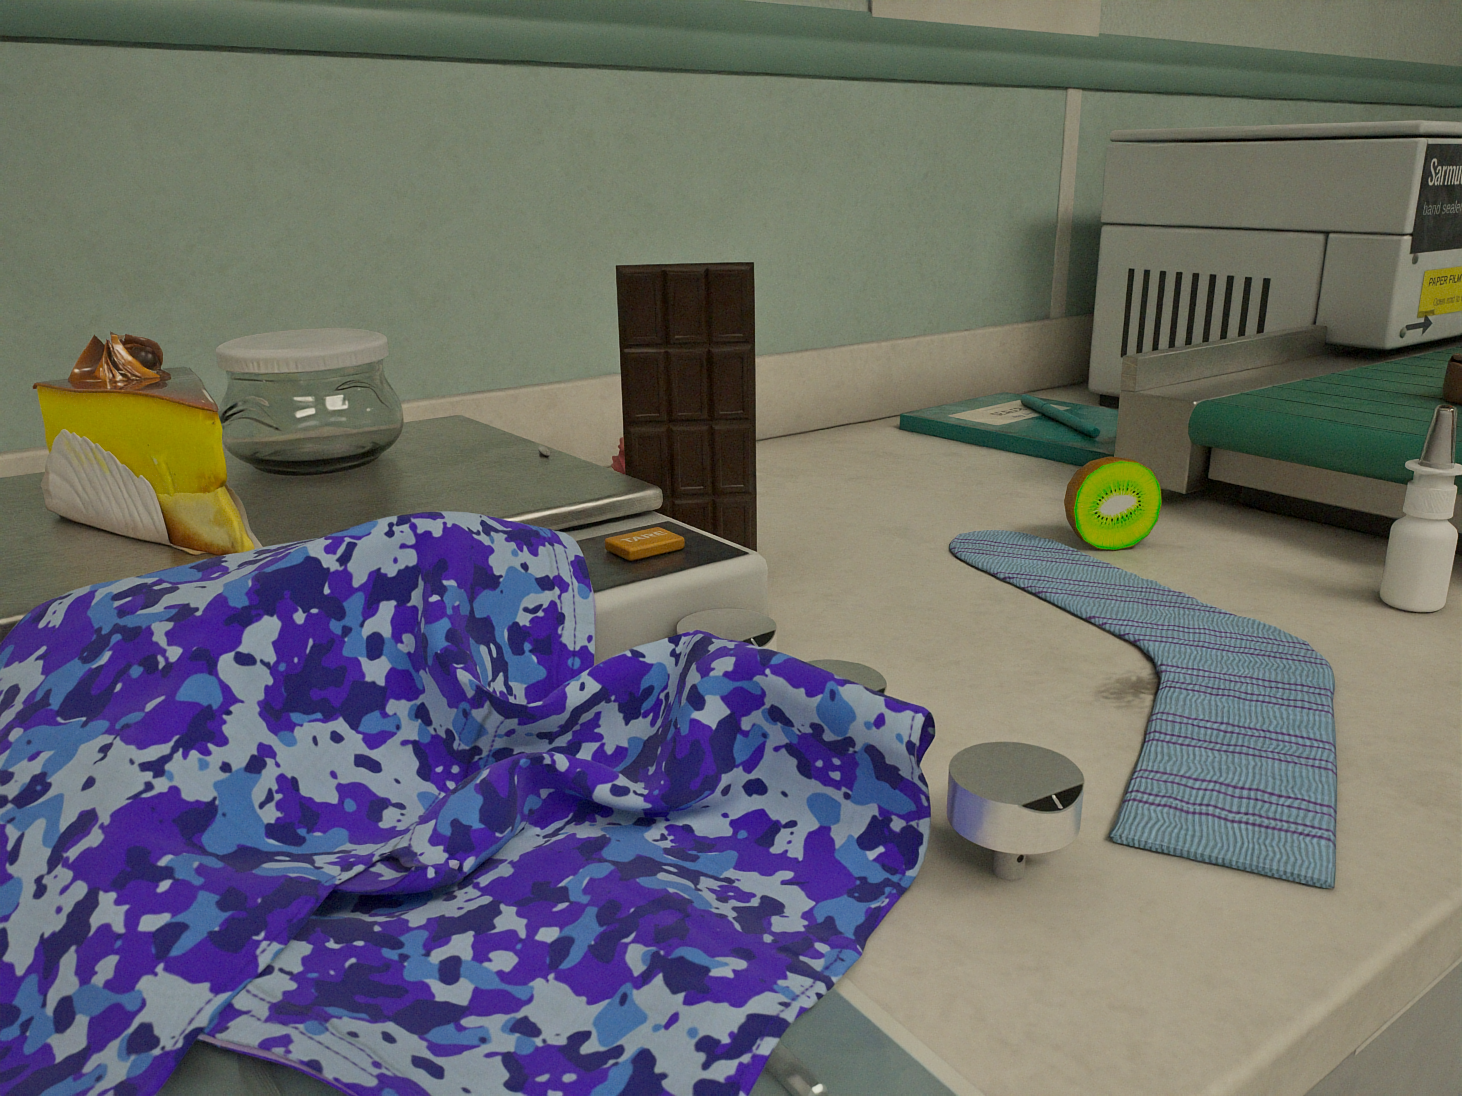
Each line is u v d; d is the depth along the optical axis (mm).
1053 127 1142
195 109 692
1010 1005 326
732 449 654
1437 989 444
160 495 497
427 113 774
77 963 311
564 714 411
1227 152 968
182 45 680
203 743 361
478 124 797
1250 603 620
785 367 990
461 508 550
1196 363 829
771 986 318
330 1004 301
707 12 874
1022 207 1142
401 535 430
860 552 707
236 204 718
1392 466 659
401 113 764
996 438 956
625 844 387
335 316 770
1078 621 598
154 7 661
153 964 303
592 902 353
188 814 345
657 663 430
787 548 715
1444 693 514
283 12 701
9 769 358
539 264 849
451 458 645
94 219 675
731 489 661
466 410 824
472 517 453
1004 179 1118
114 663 383
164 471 489
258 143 717
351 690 415
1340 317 921
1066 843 365
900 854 387
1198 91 1258
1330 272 921
